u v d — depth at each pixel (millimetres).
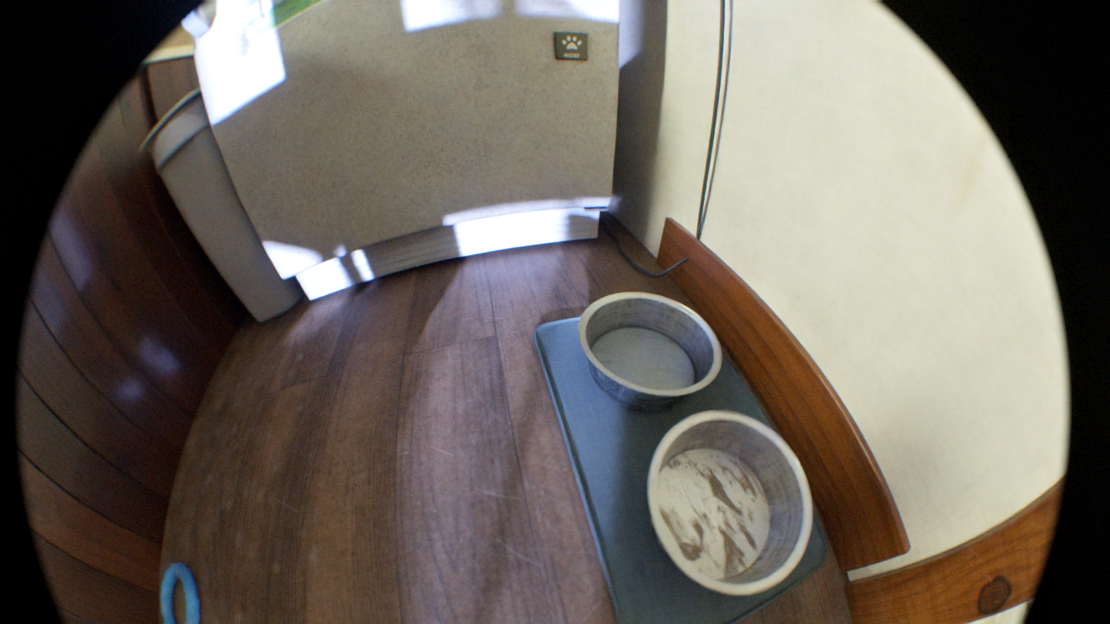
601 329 431
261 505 306
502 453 349
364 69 216
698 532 279
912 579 116
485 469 338
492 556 283
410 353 450
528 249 621
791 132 178
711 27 157
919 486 137
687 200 424
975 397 73
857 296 192
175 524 265
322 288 549
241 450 357
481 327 474
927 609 84
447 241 553
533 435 361
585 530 295
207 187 248
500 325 475
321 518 302
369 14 134
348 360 452
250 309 521
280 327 540
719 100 245
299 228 395
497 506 313
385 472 338
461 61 252
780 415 336
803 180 201
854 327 206
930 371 122
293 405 404
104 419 146
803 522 220
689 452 332
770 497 284
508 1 172
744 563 254
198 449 357
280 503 310
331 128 277
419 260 572
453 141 366
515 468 338
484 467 339
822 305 243
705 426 300
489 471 336
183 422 365
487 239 572
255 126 205
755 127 221
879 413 190
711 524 282
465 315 495
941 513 105
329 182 352
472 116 337
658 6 192
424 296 538
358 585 260
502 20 202
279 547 275
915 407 144
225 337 519
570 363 417
